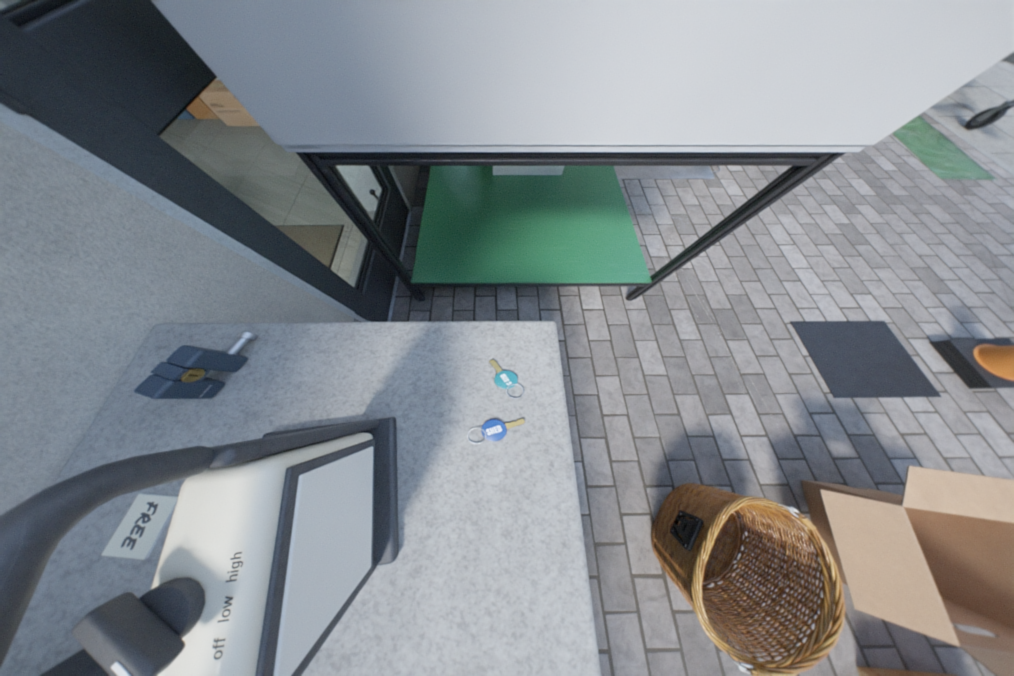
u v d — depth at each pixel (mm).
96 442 309
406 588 252
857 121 437
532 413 325
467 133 454
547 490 289
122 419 320
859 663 749
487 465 299
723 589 794
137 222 364
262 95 396
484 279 1078
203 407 327
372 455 244
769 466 971
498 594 251
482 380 343
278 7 307
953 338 1208
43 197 288
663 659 752
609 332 1216
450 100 404
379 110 417
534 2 304
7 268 267
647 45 341
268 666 119
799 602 674
